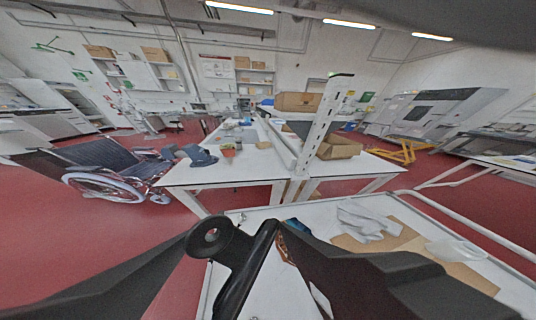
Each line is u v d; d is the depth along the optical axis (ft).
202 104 10.603
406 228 1.173
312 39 9.568
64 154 2.742
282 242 0.998
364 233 1.033
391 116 11.163
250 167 1.925
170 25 7.512
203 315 0.658
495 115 7.408
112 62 9.082
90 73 9.420
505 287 0.815
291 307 0.704
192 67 9.925
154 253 0.183
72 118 9.410
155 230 3.197
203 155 1.852
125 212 3.663
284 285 0.787
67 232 3.076
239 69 9.841
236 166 1.940
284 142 2.688
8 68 8.366
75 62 8.890
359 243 1.031
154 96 11.115
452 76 8.853
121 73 9.127
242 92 11.262
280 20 8.536
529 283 0.823
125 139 9.900
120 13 7.090
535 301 0.759
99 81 9.851
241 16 8.254
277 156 2.351
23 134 2.798
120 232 3.120
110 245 2.841
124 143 9.048
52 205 3.805
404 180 5.767
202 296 0.708
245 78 10.325
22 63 8.602
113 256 2.648
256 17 8.370
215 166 1.917
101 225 3.271
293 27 8.948
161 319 1.916
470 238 3.286
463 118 8.164
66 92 9.941
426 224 1.234
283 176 1.723
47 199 4.014
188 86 10.854
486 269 0.903
